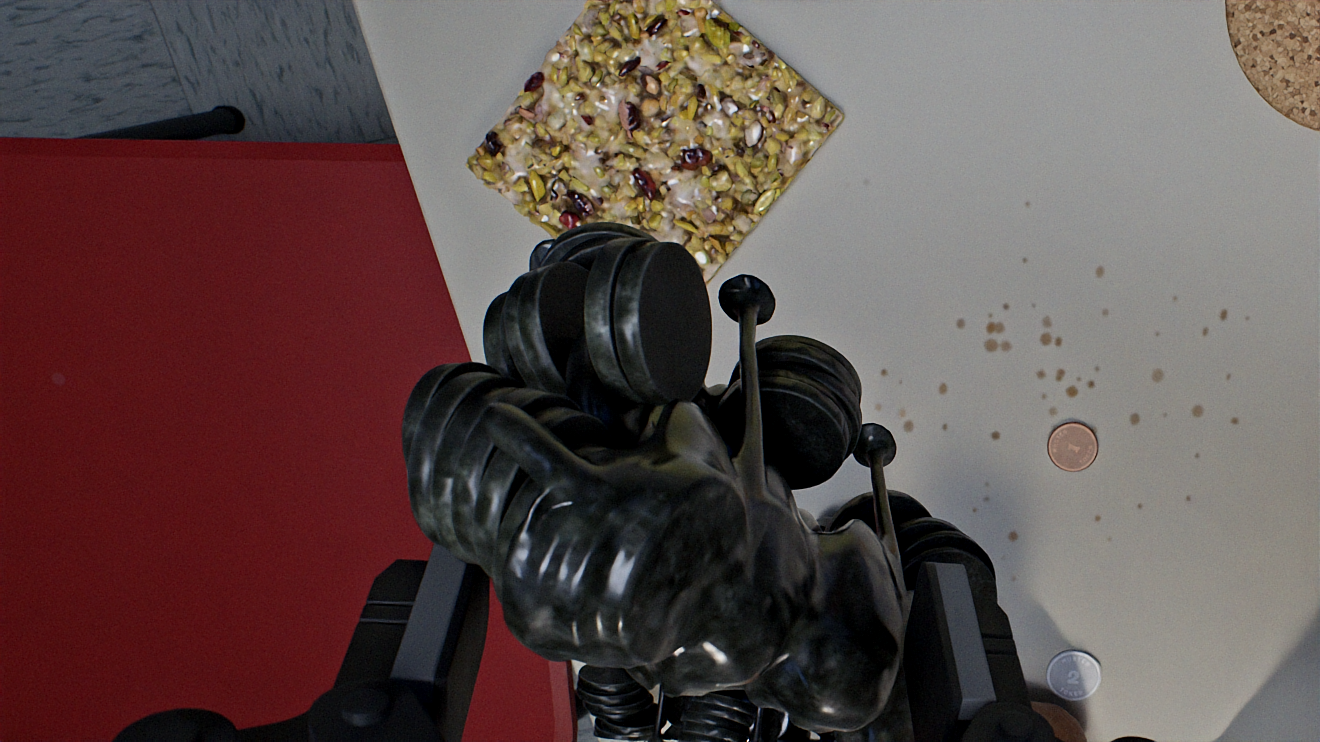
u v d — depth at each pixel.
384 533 0.850
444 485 0.174
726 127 0.501
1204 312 0.531
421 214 0.797
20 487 0.837
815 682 0.217
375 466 0.838
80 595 0.857
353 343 0.817
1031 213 0.519
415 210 0.796
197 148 0.785
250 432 0.830
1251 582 0.563
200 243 0.798
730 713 0.514
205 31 1.187
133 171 0.786
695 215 0.508
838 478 0.546
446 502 0.174
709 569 0.187
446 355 0.820
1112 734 0.580
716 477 0.182
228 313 0.810
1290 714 0.580
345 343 0.817
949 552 0.274
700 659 0.195
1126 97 0.508
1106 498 0.551
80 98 1.200
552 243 0.239
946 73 0.504
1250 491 0.552
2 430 0.826
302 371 0.821
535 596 0.167
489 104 0.503
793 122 0.500
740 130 0.500
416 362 0.821
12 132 1.207
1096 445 0.543
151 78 1.197
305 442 0.833
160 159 0.784
